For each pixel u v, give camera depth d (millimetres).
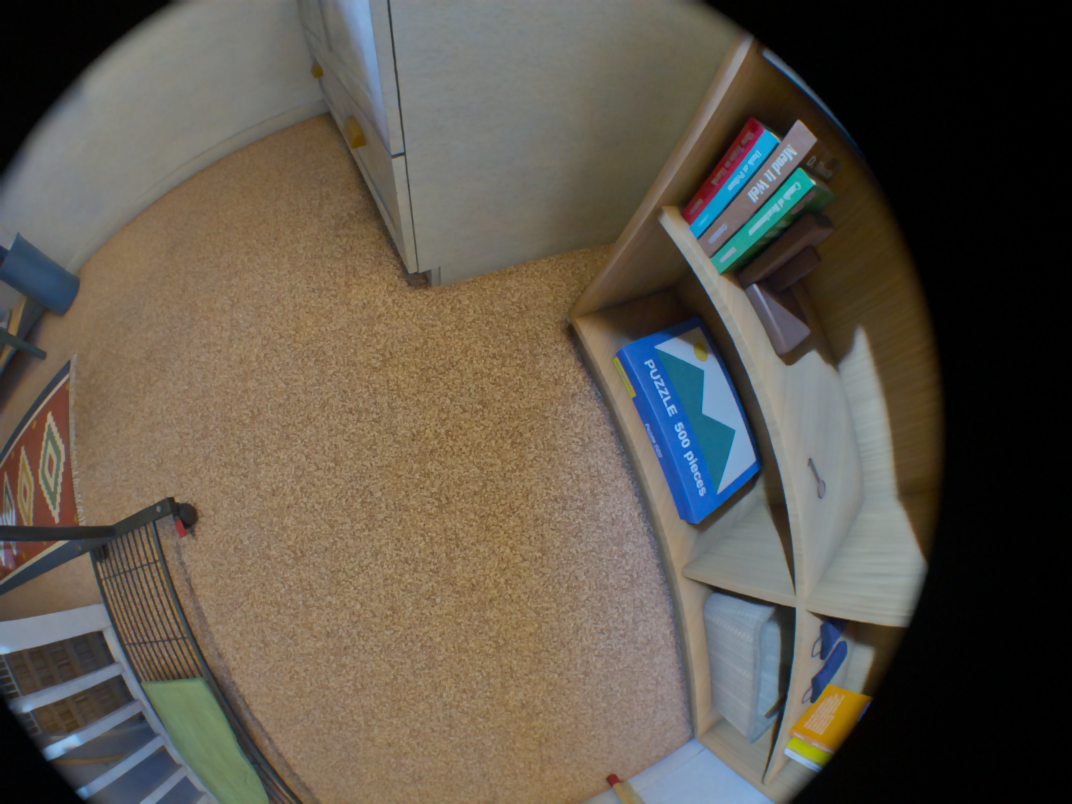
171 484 632
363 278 700
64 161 316
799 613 219
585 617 580
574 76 243
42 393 683
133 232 780
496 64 223
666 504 539
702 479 490
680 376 521
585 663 562
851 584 151
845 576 171
